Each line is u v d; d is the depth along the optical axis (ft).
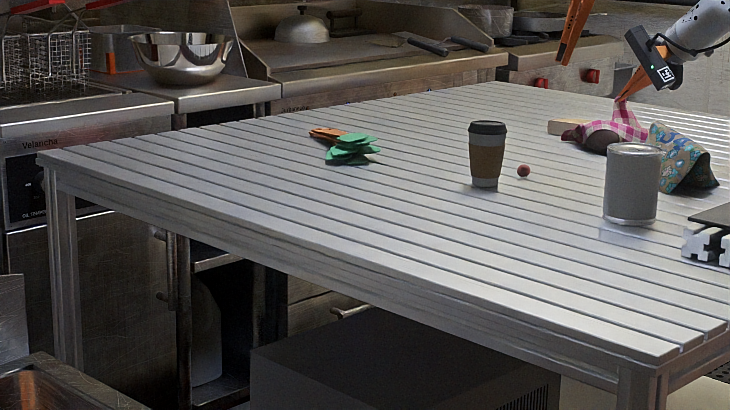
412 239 5.097
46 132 7.065
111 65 8.687
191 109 7.876
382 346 6.671
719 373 10.660
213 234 5.647
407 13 11.501
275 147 6.996
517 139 7.360
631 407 3.996
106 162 6.493
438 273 4.633
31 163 7.024
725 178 6.376
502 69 11.045
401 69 9.640
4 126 6.802
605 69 12.286
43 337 7.355
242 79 8.631
